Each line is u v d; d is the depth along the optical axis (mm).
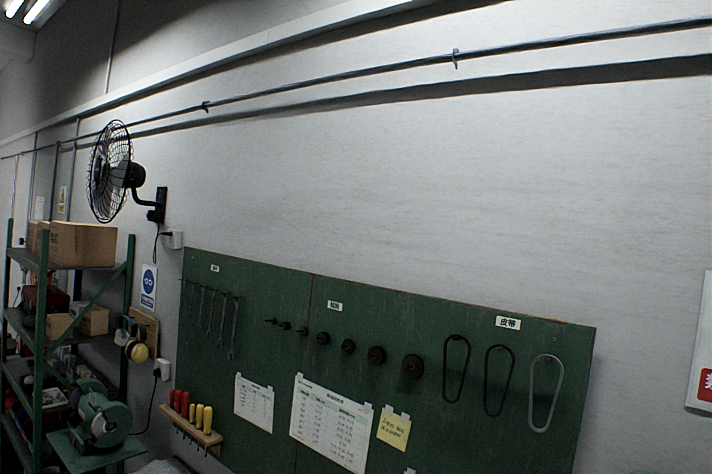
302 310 1211
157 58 1988
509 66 892
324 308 1159
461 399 896
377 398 1035
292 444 1215
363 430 1054
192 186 1685
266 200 1381
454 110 974
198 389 1544
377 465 1023
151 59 2033
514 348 831
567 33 815
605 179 765
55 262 1816
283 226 1323
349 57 1187
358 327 1083
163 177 1854
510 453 820
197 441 1542
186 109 1664
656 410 689
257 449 1316
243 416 1364
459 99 967
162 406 1596
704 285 654
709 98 660
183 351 1620
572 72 808
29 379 1919
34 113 3668
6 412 2203
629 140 740
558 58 826
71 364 2255
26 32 3840
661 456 678
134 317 1910
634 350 719
